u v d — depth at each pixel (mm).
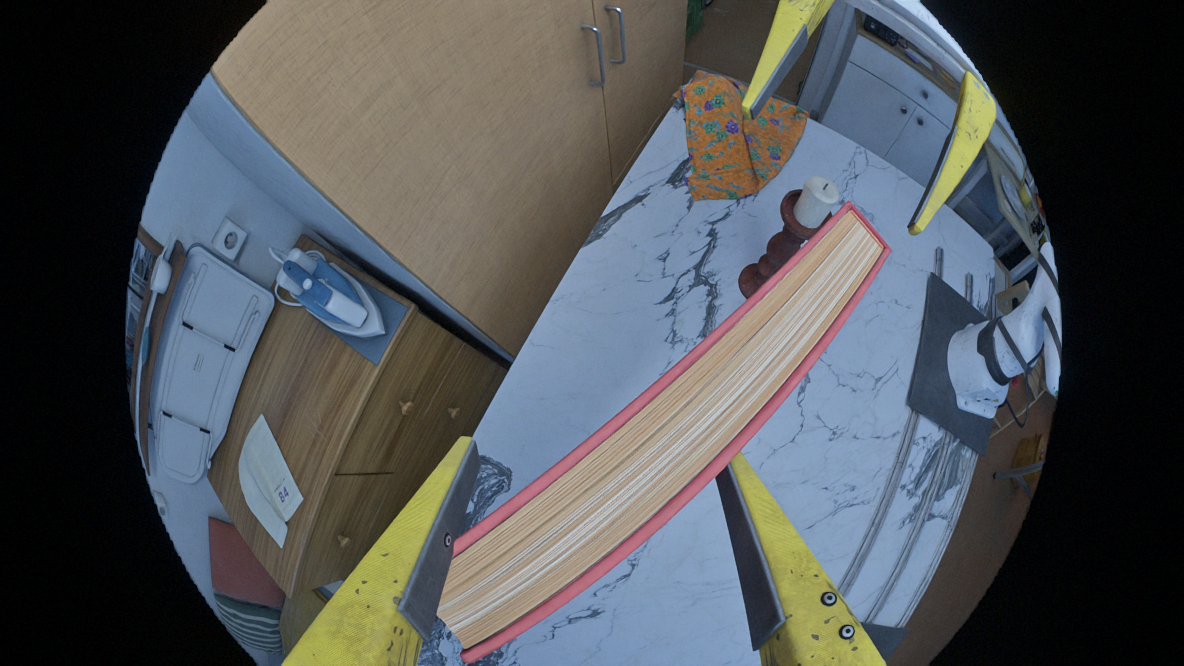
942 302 562
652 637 498
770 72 122
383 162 334
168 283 376
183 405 504
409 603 55
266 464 613
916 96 926
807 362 100
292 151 230
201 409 562
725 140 709
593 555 86
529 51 429
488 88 409
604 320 646
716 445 95
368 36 225
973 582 910
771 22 2035
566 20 448
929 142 1068
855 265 114
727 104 690
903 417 544
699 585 517
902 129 1132
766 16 2064
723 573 518
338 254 934
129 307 265
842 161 693
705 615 500
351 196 319
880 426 547
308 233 802
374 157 320
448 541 77
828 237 116
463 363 963
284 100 192
